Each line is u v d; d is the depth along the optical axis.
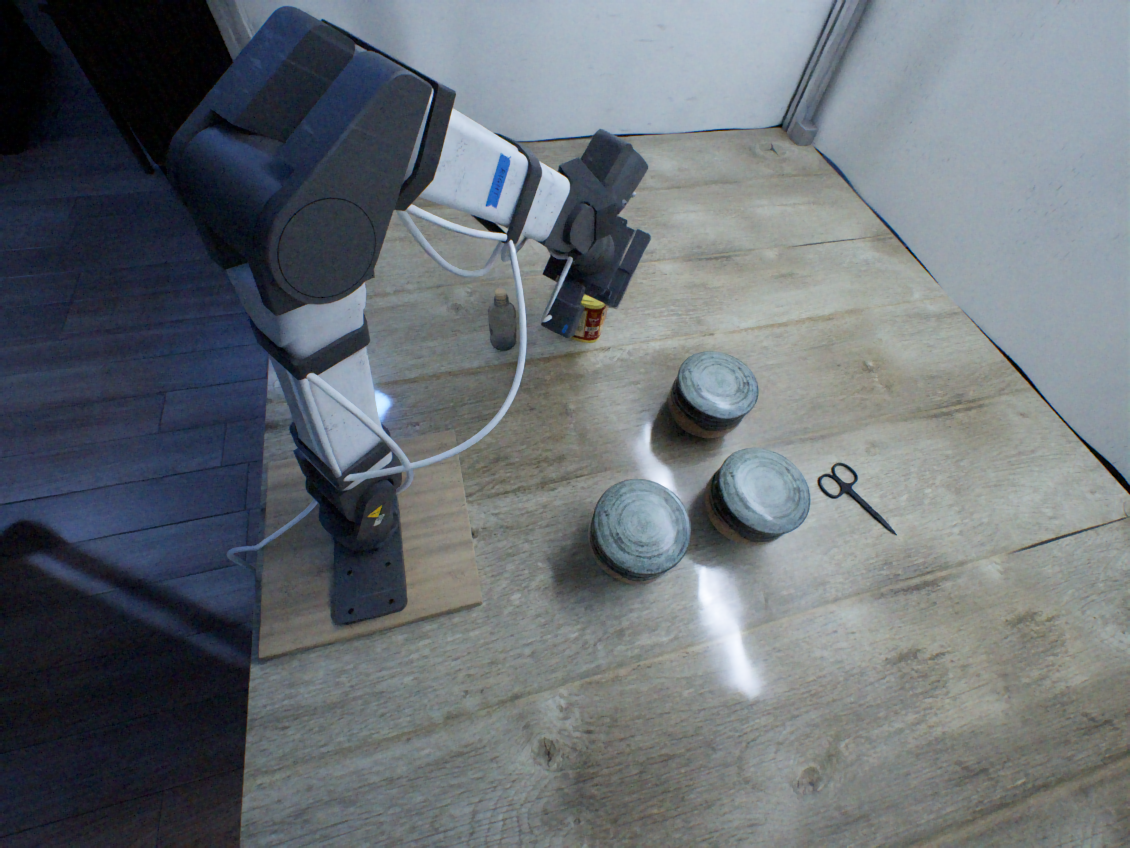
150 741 1.029
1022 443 0.708
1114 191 0.637
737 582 0.564
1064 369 0.730
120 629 1.132
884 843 0.448
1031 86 0.707
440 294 0.764
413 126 0.238
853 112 1.002
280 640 0.480
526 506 0.591
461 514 0.564
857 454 0.673
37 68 2.265
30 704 1.044
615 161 0.454
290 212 0.216
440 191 0.302
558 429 0.652
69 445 1.356
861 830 0.452
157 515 1.276
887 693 0.515
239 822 0.973
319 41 0.238
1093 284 0.679
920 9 0.839
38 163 1.970
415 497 0.570
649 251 0.863
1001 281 0.785
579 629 0.522
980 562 0.604
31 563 1.190
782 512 0.519
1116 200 0.637
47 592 1.159
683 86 1.002
